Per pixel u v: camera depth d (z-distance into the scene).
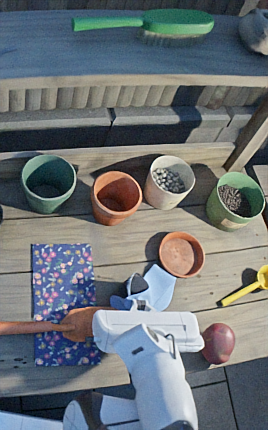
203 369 0.731
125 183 0.895
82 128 1.120
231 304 0.804
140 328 0.582
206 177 0.986
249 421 1.337
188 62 0.538
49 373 0.749
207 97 1.080
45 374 0.748
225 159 0.975
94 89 1.046
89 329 0.784
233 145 0.929
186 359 0.746
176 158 0.913
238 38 0.575
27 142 1.186
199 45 0.561
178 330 0.651
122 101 1.090
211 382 1.441
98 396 0.570
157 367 0.552
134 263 0.870
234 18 0.607
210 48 0.558
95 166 0.972
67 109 1.119
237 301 0.805
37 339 0.785
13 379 0.744
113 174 0.889
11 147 1.203
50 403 1.442
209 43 0.565
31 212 0.947
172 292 0.824
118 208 0.940
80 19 0.521
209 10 0.826
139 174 0.996
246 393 1.398
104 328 0.659
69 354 0.765
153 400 0.501
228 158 0.972
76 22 0.521
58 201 0.853
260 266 0.846
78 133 1.162
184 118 1.105
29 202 0.923
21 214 0.945
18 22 0.590
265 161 1.348
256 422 1.332
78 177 0.996
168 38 0.544
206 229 0.906
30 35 0.572
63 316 0.809
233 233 0.896
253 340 0.754
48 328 0.760
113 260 0.875
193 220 0.920
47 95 1.058
